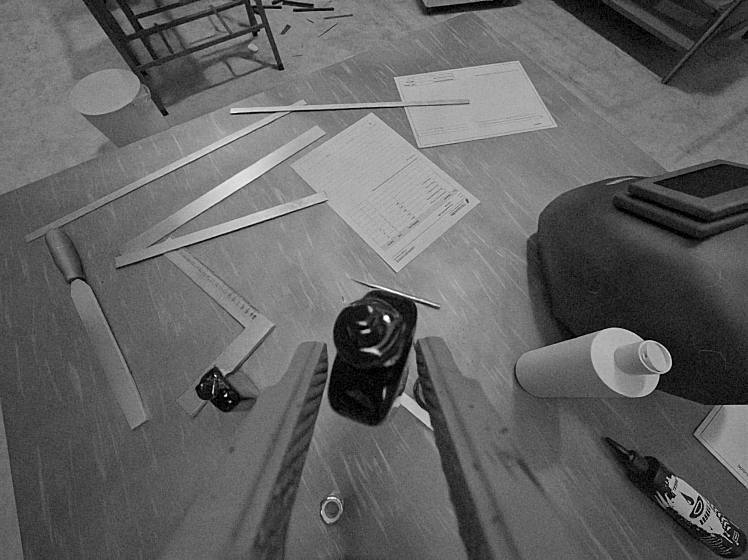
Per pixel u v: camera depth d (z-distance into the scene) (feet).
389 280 1.659
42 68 6.683
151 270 1.664
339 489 1.292
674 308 0.995
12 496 3.725
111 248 1.712
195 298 1.606
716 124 6.285
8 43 6.993
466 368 1.487
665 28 6.442
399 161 1.974
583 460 1.344
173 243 1.713
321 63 6.861
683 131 6.198
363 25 7.416
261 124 2.079
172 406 1.406
